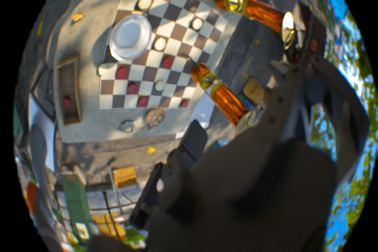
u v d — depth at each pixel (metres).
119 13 0.203
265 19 0.214
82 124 0.320
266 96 2.928
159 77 0.429
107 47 0.248
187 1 0.285
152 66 0.386
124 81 0.356
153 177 0.090
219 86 0.409
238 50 1.589
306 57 1.093
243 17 1.216
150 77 0.408
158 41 0.331
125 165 1.800
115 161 1.605
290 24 0.170
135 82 0.385
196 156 0.107
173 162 0.068
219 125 2.712
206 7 0.327
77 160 1.075
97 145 1.230
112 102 0.370
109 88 0.333
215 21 0.384
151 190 0.081
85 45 0.187
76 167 1.065
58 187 0.760
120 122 0.442
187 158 0.101
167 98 0.513
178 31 0.350
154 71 0.402
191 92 0.568
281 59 2.486
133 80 0.375
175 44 0.378
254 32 1.482
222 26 0.413
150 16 0.267
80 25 0.125
